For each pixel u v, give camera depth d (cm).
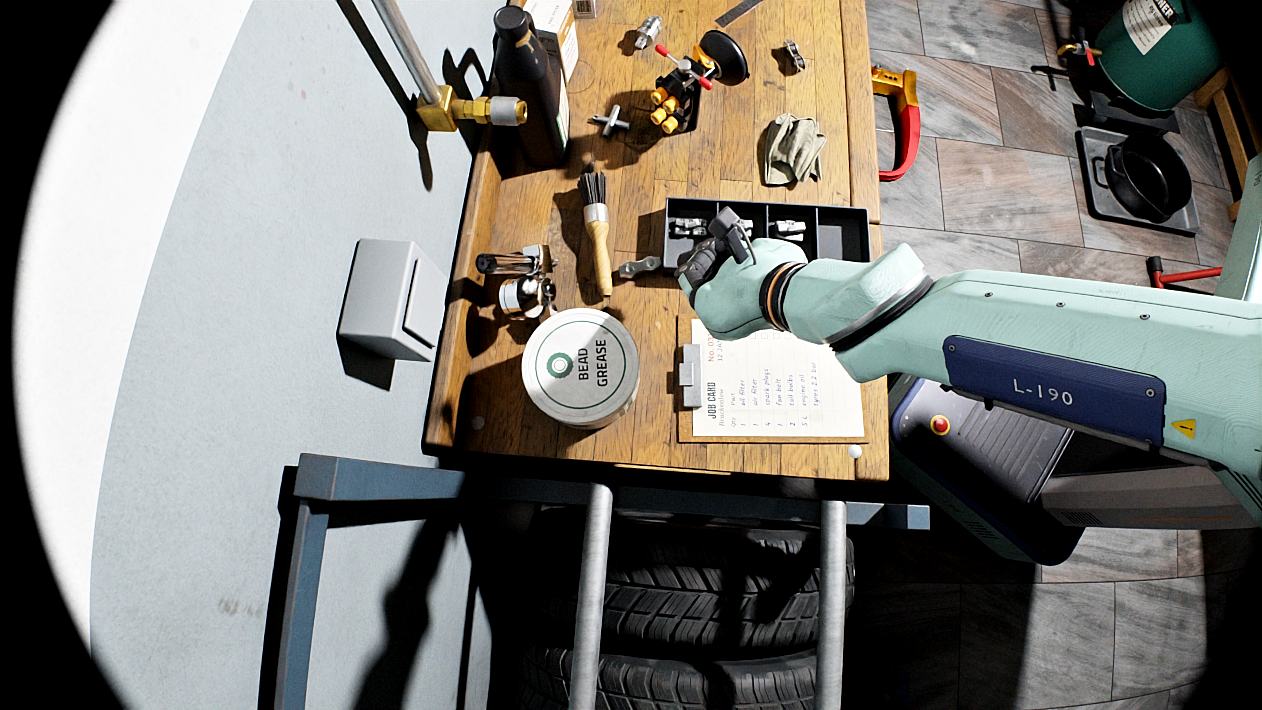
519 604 116.6
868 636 139.6
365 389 47.8
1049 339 26.1
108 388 22.5
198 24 25.2
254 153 31.4
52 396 19.2
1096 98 170.8
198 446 28.7
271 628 35.4
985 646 138.7
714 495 72.5
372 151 45.5
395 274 43.6
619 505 72.0
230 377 31.1
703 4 84.4
